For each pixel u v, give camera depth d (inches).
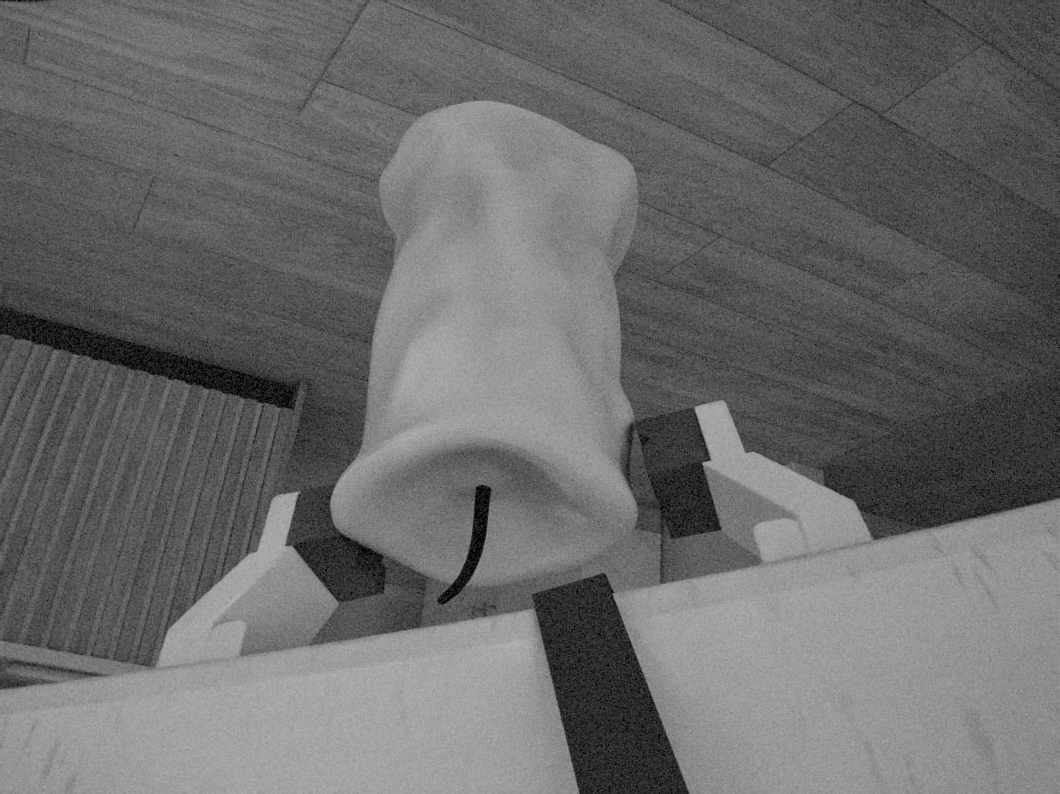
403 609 173.91
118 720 4.27
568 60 51.21
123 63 52.90
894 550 3.90
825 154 56.83
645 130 56.24
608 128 56.33
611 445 5.53
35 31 50.48
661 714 3.52
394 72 52.92
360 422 102.22
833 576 3.86
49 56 52.41
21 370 78.92
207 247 71.56
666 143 57.21
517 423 5.03
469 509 5.85
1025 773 2.87
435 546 5.84
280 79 17.69
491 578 5.93
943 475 105.91
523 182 6.95
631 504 5.41
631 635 3.90
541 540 5.83
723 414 5.56
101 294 79.40
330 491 6.04
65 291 79.25
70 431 79.63
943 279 68.59
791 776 3.14
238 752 3.92
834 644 3.56
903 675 3.35
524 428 5.03
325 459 113.88
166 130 58.63
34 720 4.41
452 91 54.17
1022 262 65.54
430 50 51.12
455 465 5.51
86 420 79.97
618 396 5.96
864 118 53.47
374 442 5.25
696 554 114.41
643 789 2.97
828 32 47.56
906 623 3.54
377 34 50.15
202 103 56.08
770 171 58.86
